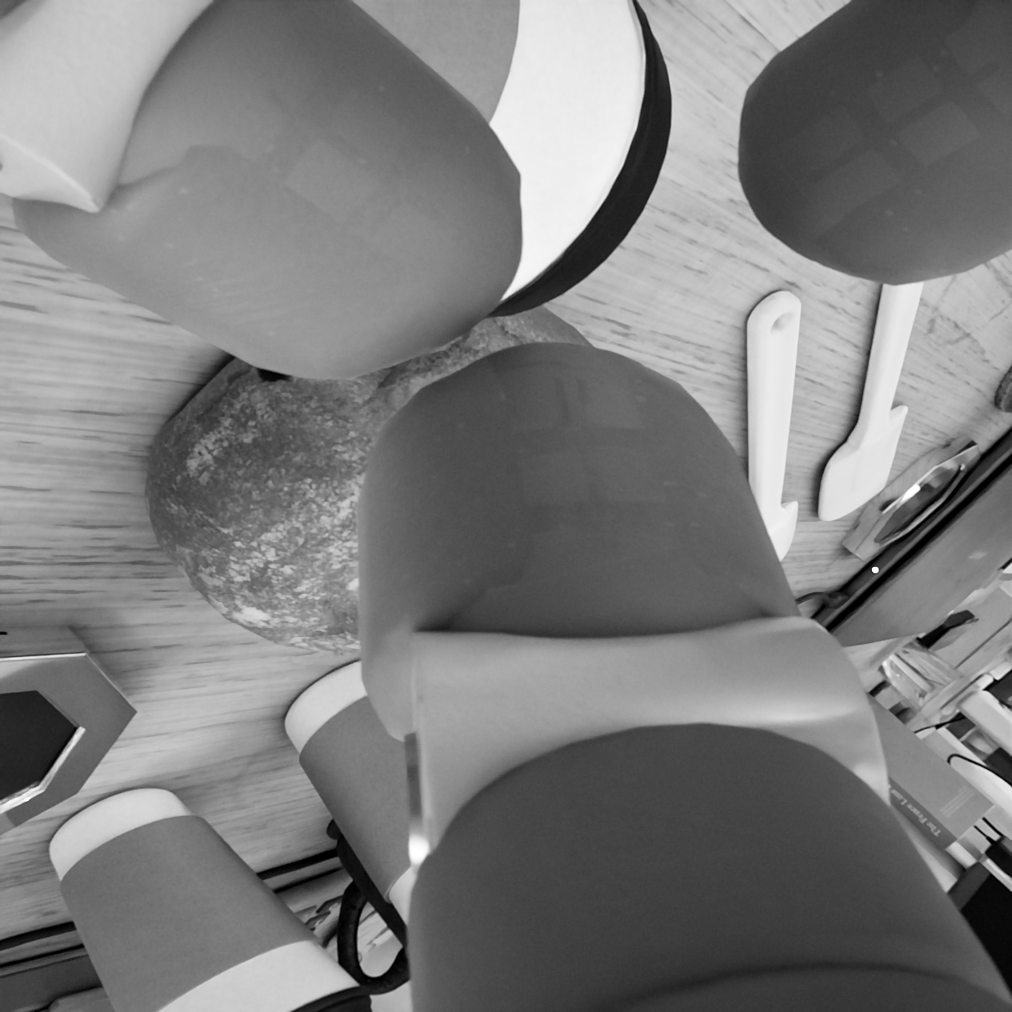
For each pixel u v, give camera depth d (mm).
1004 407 563
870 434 447
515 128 116
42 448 192
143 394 197
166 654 272
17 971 363
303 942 293
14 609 222
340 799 314
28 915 345
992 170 56
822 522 538
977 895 931
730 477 52
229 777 354
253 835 410
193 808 357
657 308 283
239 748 341
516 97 114
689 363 318
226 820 382
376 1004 704
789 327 323
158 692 284
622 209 135
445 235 51
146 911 282
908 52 55
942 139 56
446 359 194
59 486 202
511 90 113
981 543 757
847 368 397
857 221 62
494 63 109
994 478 636
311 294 51
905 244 63
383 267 51
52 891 342
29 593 221
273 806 398
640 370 55
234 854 314
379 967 729
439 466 51
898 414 459
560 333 210
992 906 928
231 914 286
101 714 256
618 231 138
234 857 312
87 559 224
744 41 217
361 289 51
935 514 652
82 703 247
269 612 206
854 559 646
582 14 119
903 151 57
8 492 195
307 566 191
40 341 173
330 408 189
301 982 275
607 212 131
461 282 54
